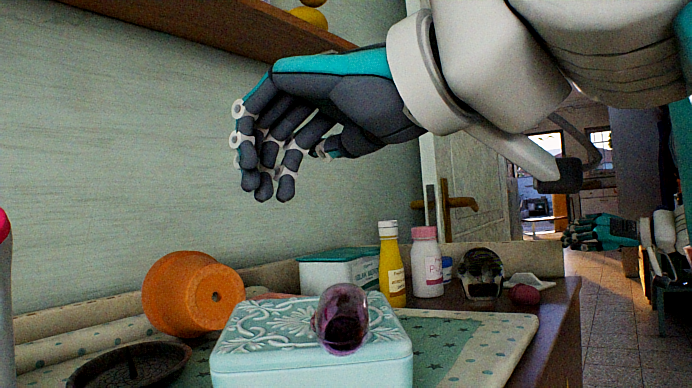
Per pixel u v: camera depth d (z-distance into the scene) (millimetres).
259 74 888
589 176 7385
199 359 446
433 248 777
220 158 785
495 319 517
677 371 2140
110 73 613
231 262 786
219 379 248
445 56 122
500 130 161
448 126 146
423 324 524
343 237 1098
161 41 692
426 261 771
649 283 3361
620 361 2363
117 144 617
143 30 664
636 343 2601
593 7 91
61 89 551
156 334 554
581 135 161
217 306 478
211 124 772
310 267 818
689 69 90
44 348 443
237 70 836
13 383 249
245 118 190
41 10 533
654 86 114
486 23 113
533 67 123
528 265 860
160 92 686
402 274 717
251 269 793
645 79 111
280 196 215
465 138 1369
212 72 782
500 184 1779
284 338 275
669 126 3337
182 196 709
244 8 638
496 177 1716
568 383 606
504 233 1760
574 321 707
